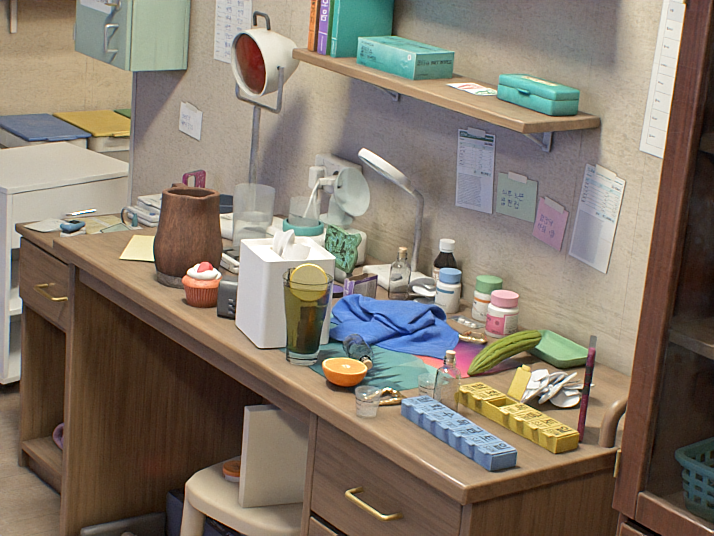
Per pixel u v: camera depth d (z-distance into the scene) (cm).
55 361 384.3
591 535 243.8
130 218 381.3
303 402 252.1
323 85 334.2
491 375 265.1
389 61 291.7
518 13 283.5
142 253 312.8
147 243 319.6
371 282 297.0
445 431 235.5
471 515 226.1
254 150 329.2
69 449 332.0
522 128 259.6
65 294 352.2
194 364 344.9
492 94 280.1
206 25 369.1
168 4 369.6
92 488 338.4
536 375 258.0
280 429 277.0
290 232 269.4
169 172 390.7
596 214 273.1
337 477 252.1
